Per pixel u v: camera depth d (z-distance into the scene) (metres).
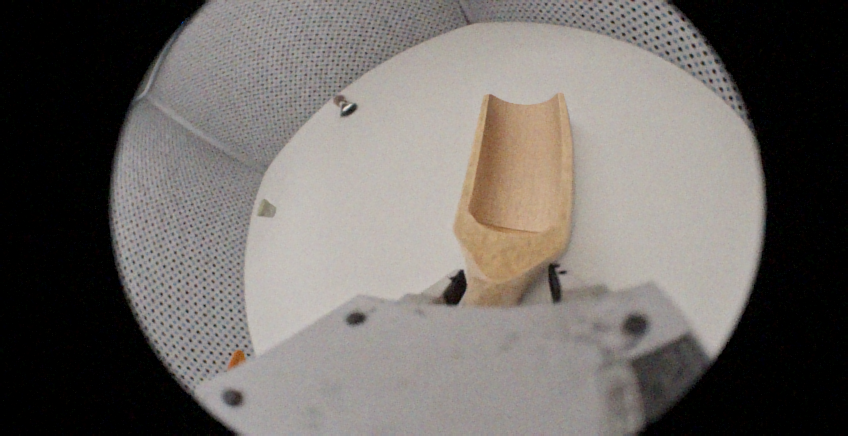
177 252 0.131
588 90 0.122
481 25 0.396
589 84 0.124
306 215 0.228
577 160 0.107
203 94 0.184
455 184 0.142
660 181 0.068
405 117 0.219
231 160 0.452
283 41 0.260
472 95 0.185
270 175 0.516
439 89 0.222
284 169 0.415
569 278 0.056
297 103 0.503
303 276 0.179
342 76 0.507
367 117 0.276
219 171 0.378
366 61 0.495
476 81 0.197
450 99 0.198
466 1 0.335
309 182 0.270
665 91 0.068
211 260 0.241
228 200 0.392
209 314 0.142
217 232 0.303
